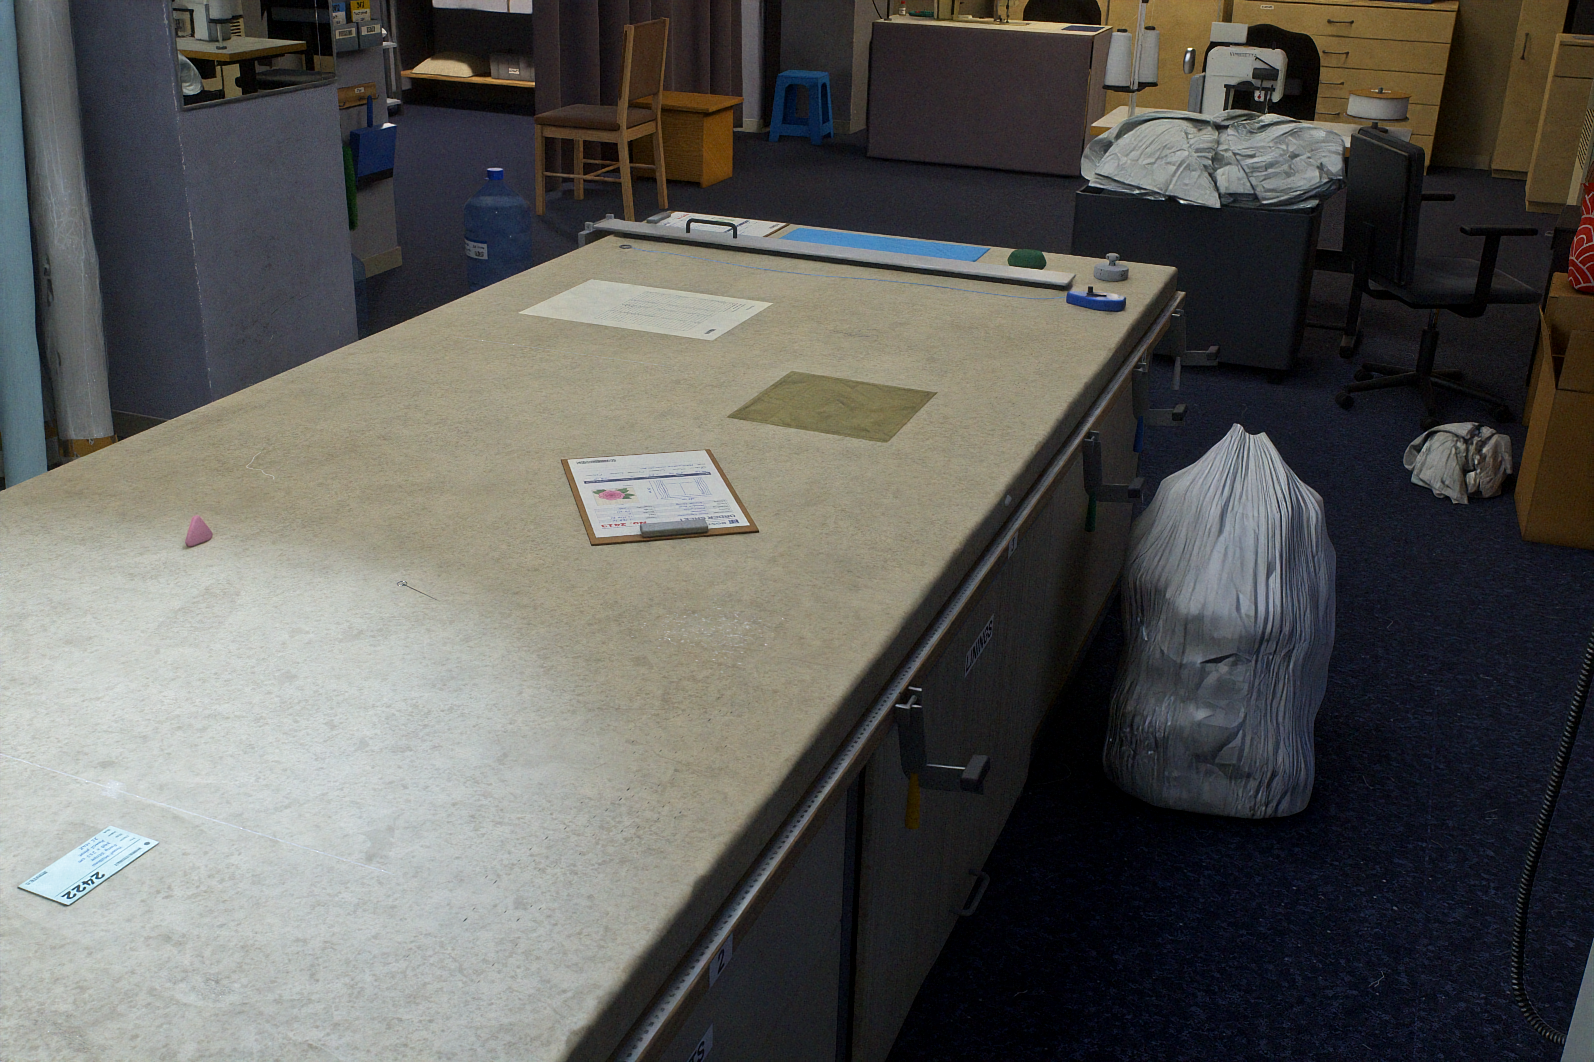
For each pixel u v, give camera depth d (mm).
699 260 3555
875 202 8248
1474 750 3278
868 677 1810
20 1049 1206
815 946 1897
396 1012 1253
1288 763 2913
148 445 2399
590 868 1435
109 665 1764
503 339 2954
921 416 2607
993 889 2800
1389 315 6422
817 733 1673
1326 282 6902
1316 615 2875
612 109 7796
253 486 2258
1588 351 4062
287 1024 1238
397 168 8794
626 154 7528
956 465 2403
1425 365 5268
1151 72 5880
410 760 1597
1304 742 2968
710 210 7971
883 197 8372
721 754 1621
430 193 8194
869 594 1978
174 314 4558
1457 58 9418
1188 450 4901
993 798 2683
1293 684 2890
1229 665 2849
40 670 1750
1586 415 4135
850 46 10017
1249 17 9350
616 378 2753
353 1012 1252
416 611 1905
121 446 2393
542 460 2380
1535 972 2624
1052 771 3165
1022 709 2797
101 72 4349
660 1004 1352
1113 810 3041
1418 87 9140
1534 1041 2470
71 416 4360
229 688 1723
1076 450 2660
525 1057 1210
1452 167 9605
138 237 4507
